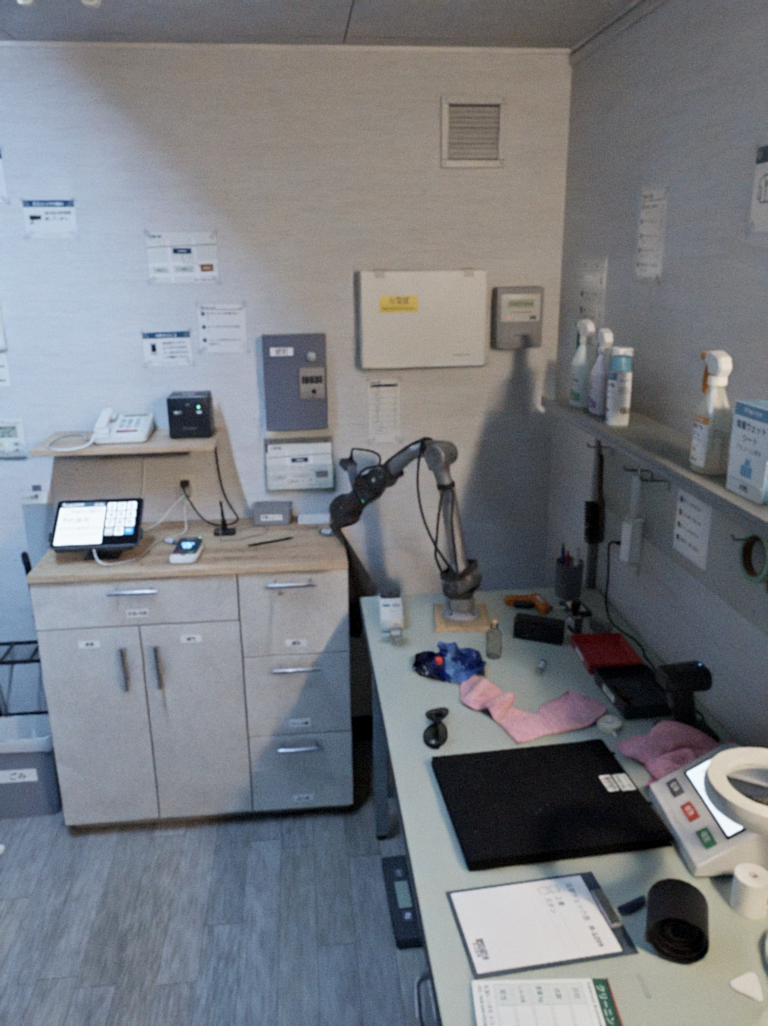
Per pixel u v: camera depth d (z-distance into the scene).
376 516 2.905
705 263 1.758
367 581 2.655
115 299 2.598
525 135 2.579
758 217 1.548
